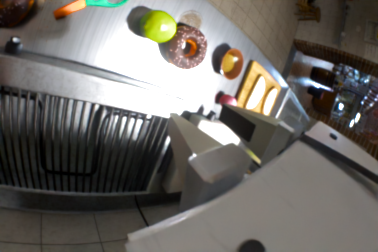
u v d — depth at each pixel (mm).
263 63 537
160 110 291
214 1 1205
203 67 402
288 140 76
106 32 244
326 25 1692
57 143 249
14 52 122
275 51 2048
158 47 315
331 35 1645
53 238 209
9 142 181
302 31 2076
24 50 165
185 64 324
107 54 265
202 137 68
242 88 502
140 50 298
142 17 240
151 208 458
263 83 532
